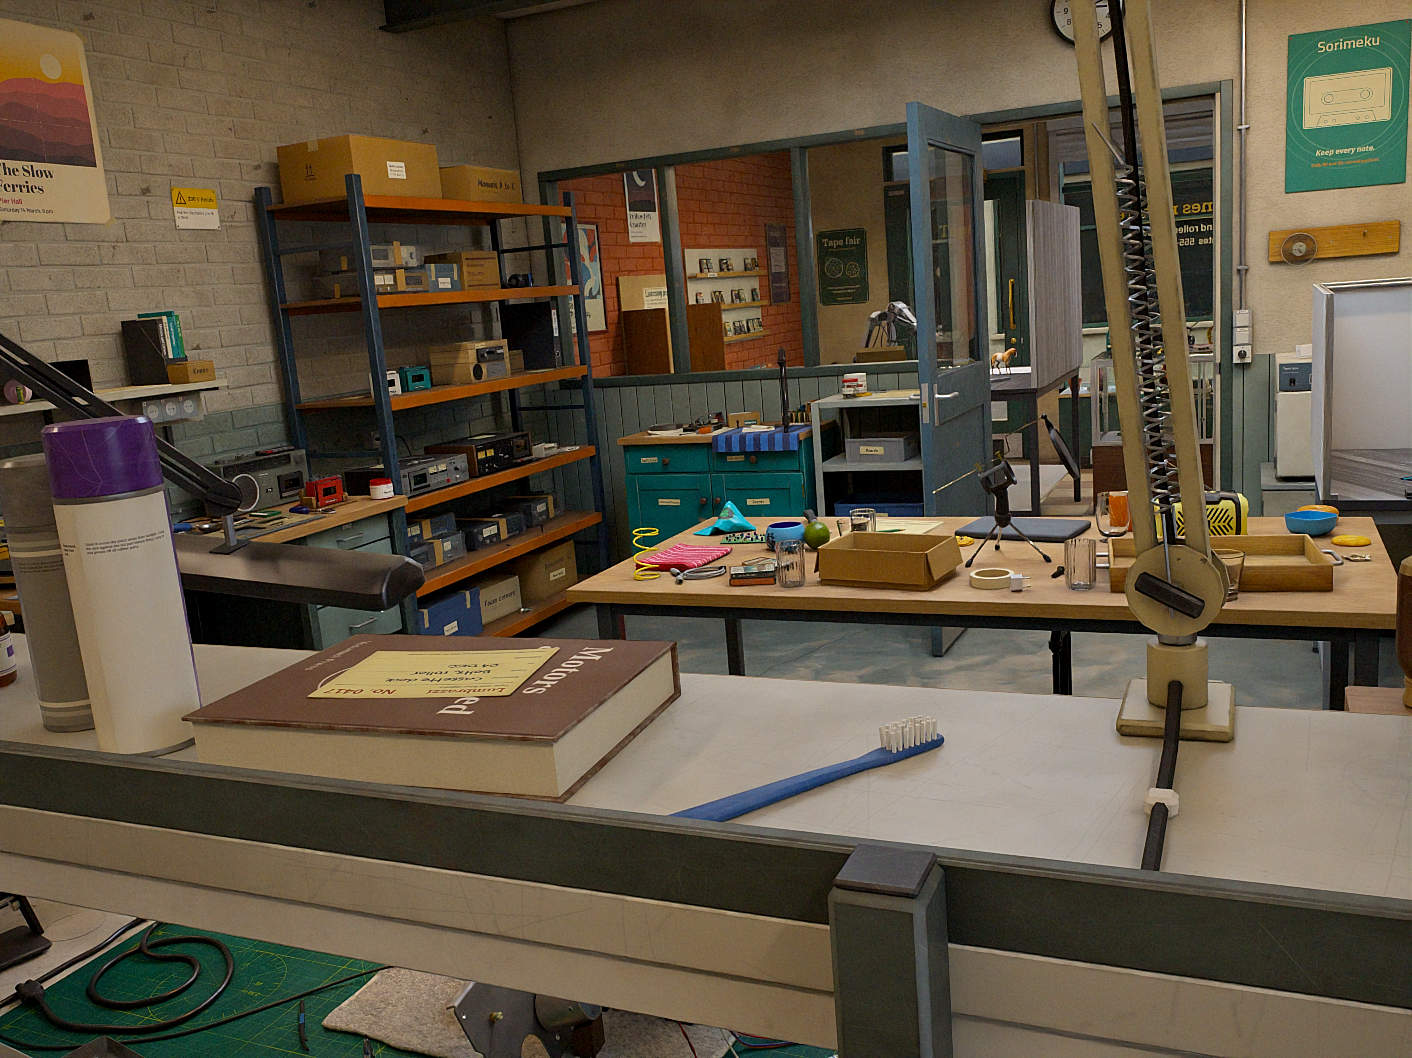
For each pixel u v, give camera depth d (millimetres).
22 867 573
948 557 2727
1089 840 442
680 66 5720
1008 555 2921
